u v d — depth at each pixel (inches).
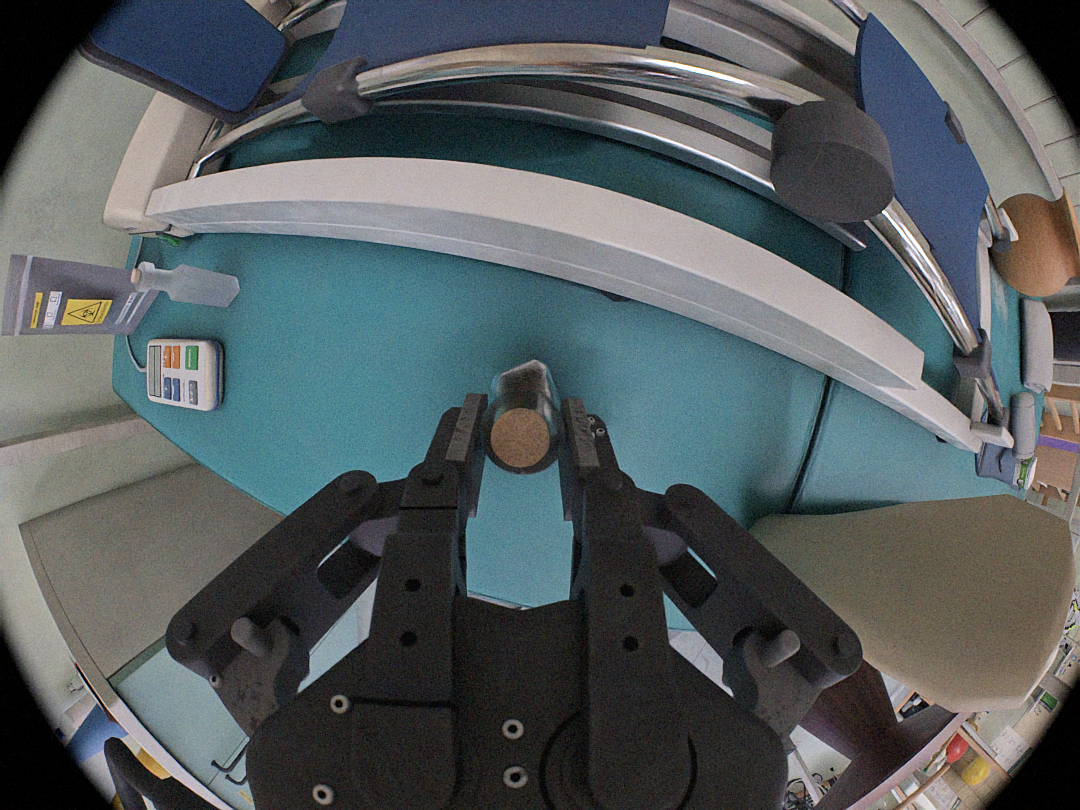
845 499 8.83
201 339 8.13
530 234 5.28
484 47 3.05
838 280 8.08
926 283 3.16
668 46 6.97
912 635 2.43
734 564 2.18
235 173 4.66
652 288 6.48
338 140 7.75
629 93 6.61
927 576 2.65
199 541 14.83
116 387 9.07
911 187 4.06
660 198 7.93
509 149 7.83
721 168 7.04
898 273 7.79
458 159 7.88
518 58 3.08
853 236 6.88
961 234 4.69
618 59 2.82
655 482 8.84
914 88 2.77
